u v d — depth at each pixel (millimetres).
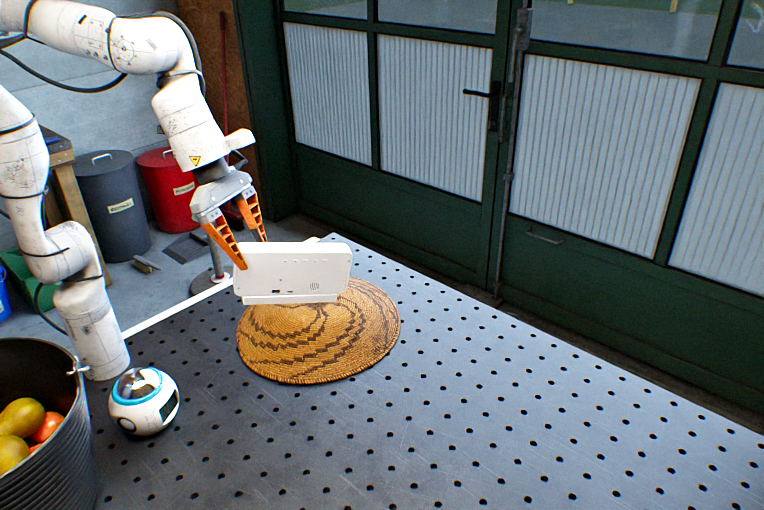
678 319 2200
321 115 3181
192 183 3430
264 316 1216
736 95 1744
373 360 1130
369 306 1238
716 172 1880
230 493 882
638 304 2296
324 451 948
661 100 1907
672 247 2090
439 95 2552
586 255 2371
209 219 769
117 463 936
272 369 1108
